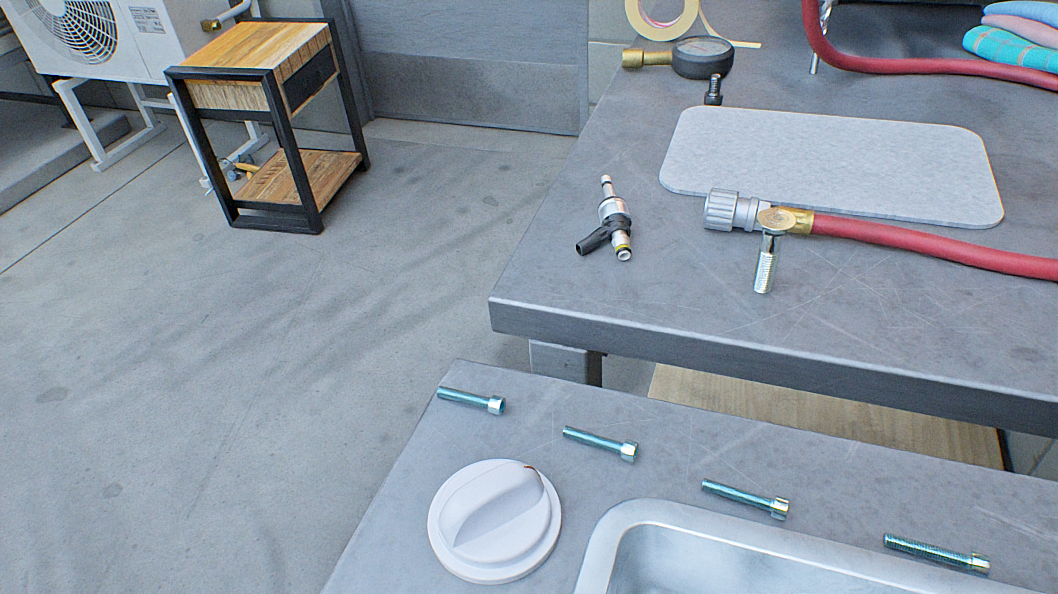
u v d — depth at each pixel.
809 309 0.394
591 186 0.508
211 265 1.957
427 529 0.304
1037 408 0.341
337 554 1.253
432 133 2.476
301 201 1.952
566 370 0.440
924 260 0.419
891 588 0.224
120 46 2.065
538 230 0.471
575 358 0.430
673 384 1.220
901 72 0.609
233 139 2.548
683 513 0.247
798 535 0.238
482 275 1.838
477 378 0.371
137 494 1.382
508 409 0.353
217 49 1.861
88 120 2.572
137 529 1.321
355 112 2.170
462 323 1.700
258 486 1.377
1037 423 0.347
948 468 0.310
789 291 0.406
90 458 1.459
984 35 0.622
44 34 2.164
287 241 2.022
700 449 0.326
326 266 1.916
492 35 2.232
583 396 0.356
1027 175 0.481
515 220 2.023
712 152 0.526
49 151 2.411
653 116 0.585
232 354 1.672
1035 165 0.489
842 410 1.152
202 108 1.862
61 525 1.339
